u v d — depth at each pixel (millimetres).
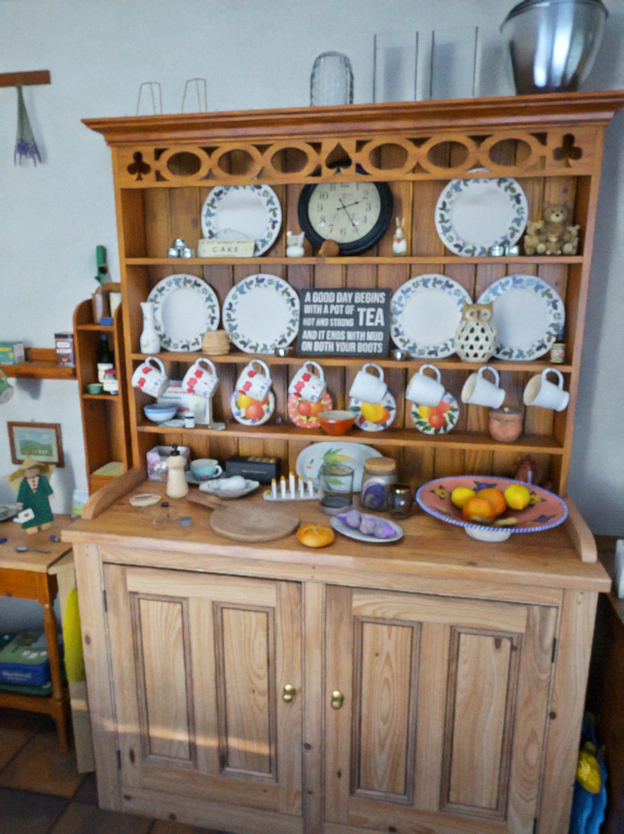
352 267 1940
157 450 2202
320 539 1604
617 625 1542
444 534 1697
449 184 1809
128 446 2121
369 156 1723
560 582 1471
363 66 1826
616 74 1704
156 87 1960
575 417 1940
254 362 1916
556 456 1880
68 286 2179
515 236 1784
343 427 1899
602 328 1863
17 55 2023
